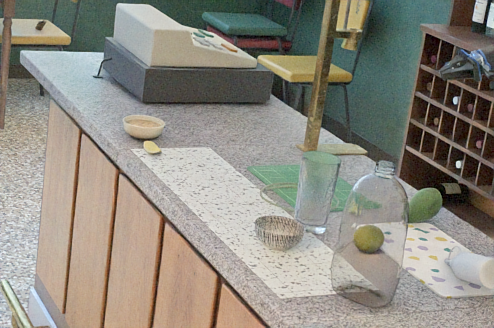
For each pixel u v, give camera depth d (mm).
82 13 6804
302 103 6437
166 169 2648
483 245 2447
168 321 2700
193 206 2438
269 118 3185
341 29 2850
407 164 5255
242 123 3101
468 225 2555
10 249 4402
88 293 3258
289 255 2247
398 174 5263
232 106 3255
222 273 2203
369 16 5937
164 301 2721
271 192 2592
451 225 2540
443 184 5281
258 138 2985
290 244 2244
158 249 2765
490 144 4718
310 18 6728
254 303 2077
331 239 2362
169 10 7039
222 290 2414
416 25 5737
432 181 5353
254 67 3286
